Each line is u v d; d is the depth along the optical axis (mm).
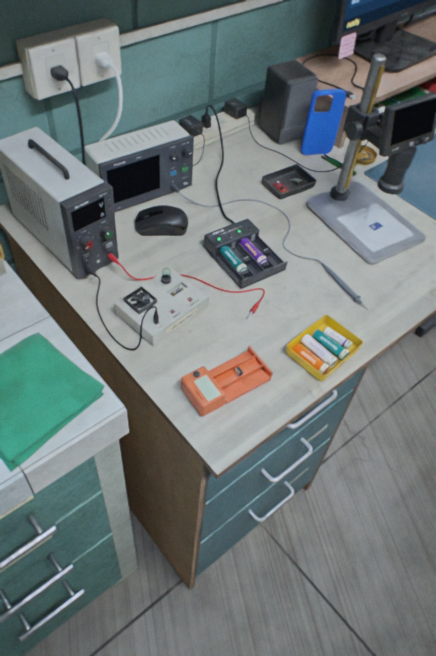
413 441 1670
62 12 935
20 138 958
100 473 898
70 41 928
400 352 1885
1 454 687
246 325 938
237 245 1037
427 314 980
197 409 816
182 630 1310
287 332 934
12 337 805
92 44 957
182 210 1072
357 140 1050
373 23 1278
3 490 668
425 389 1794
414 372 1834
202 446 790
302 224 1115
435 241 1107
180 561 1291
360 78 1302
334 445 1645
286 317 955
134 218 1095
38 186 890
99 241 946
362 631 1332
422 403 1759
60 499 820
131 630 1303
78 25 959
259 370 865
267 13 1231
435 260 1071
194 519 1013
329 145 1261
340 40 1232
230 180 1193
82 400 731
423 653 1311
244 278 975
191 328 926
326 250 1070
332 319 932
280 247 1067
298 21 1309
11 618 995
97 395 737
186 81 1205
